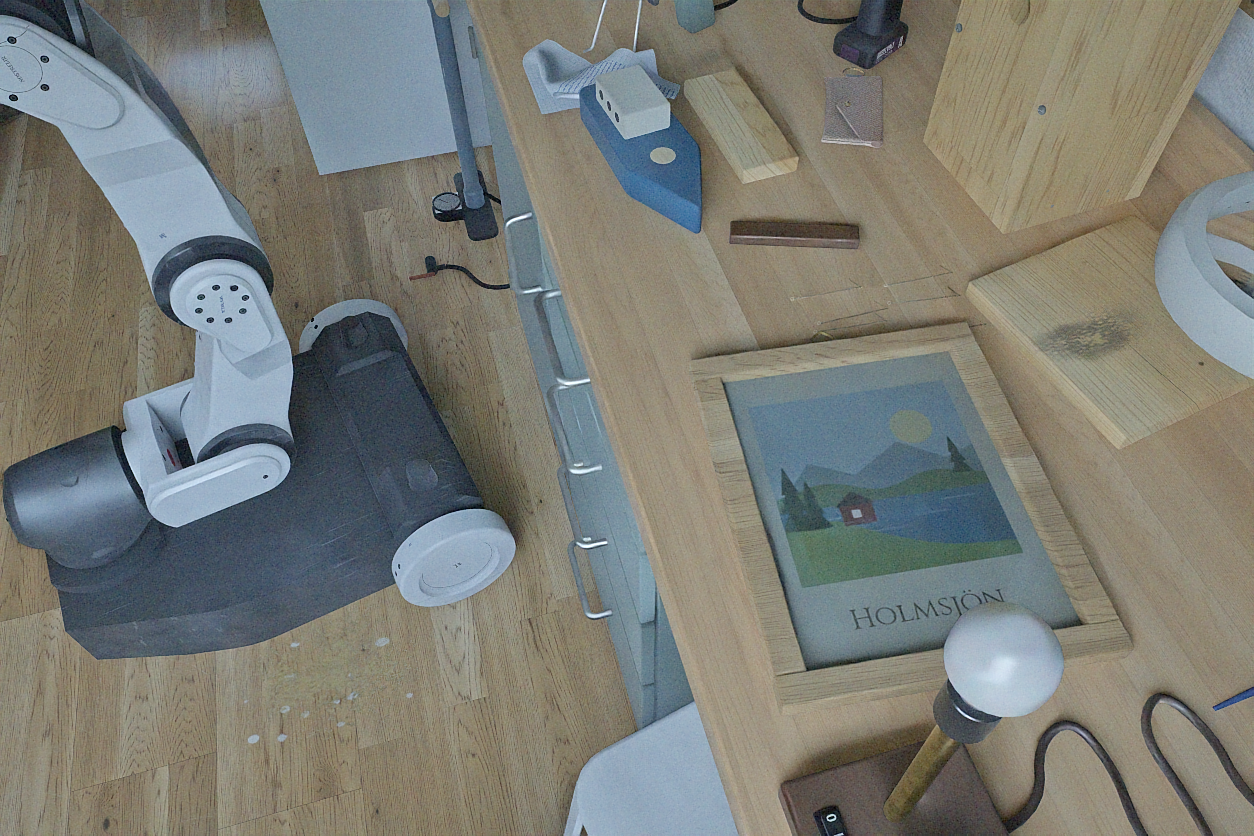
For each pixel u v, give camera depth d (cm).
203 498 145.8
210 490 145.3
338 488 159.9
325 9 202.8
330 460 163.3
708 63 108.7
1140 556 70.8
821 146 99.7
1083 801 60.5
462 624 163.4
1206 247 39.2
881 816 58.0
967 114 91.5
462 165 216.2
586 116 100.0
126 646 151.4
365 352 172.0
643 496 74.2
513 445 185.7
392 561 155.3
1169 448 76.5
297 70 211.3
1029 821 59.8
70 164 237.4
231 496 148.3
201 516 149.7
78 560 146.8
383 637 162.2
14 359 199.9
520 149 100.1
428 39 213.9
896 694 64.0
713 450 74.8
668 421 78.6
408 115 226.8
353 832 143.7
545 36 112.2
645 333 84.4
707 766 84.7
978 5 85.8
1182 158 93.2
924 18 113.6
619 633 136.4
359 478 161.0
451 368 197.5
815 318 85.3
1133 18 75.9
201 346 139.6
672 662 118.7
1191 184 92.8
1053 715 63.8
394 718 153.9
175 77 259.0
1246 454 76.1
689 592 69.3
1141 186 93.2
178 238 118.4
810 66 108.2
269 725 153.4
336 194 230.3
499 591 167.0
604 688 156.4
